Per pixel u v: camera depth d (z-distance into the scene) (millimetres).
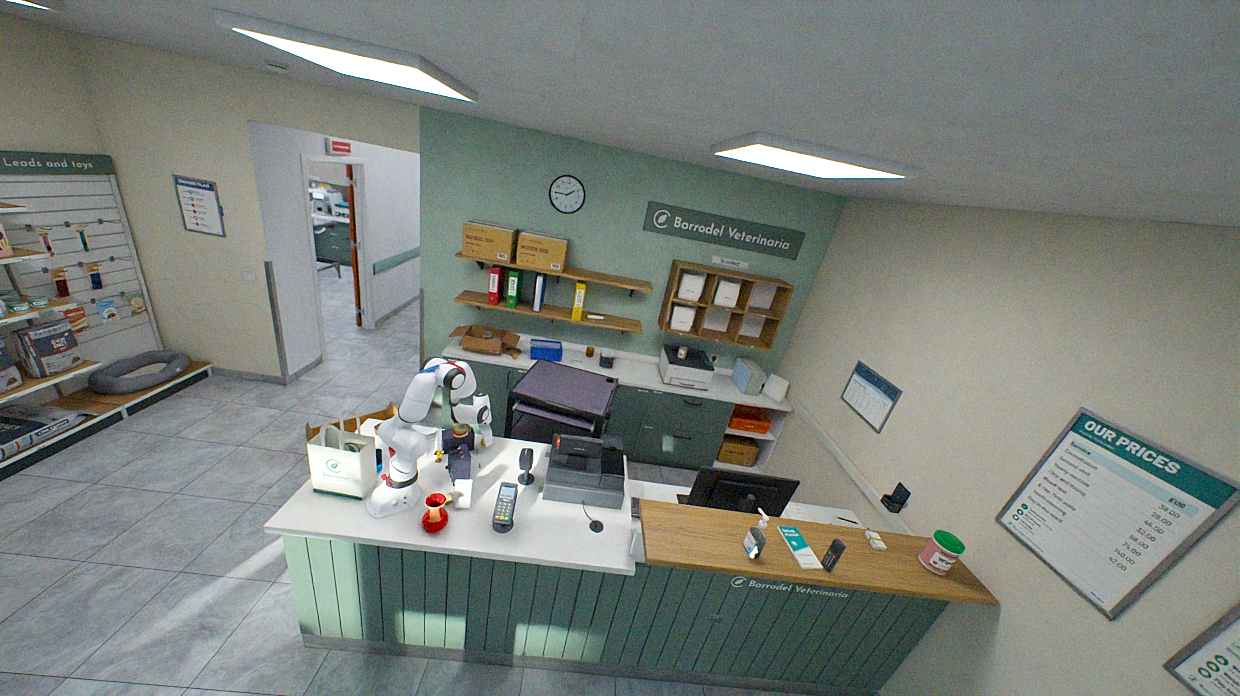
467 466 1930
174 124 2966
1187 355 1306
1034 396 1714
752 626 1950
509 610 1876
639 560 1783
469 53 1048
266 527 1575
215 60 2717
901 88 672
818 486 3002
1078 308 1613
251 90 2887
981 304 2008
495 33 831
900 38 505
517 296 3304
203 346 3681
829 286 3281
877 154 1268
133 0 1262
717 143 1731
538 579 1791
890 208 2744
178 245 3316
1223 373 1228
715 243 3359
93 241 3022
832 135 1131
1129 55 439
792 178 2637
